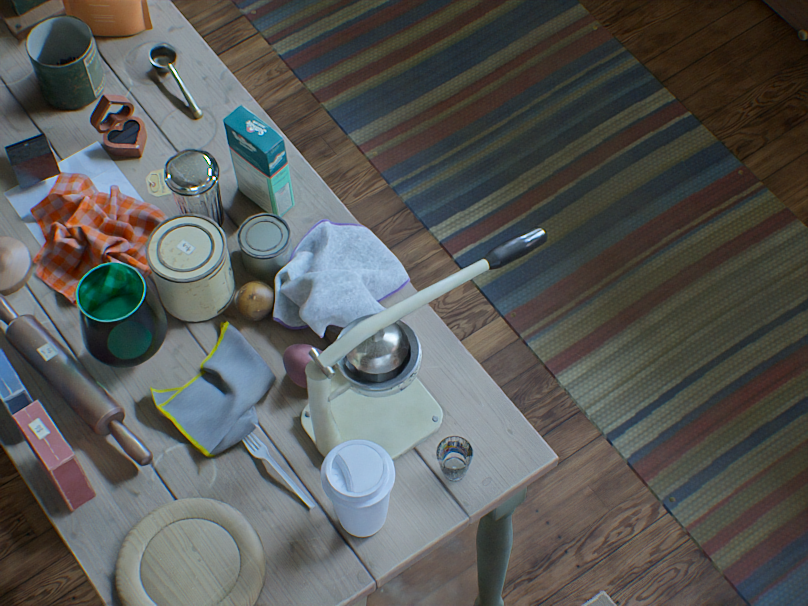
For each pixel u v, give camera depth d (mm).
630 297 3082
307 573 1986
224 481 2055
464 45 3427
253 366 2131
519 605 2764
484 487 2042
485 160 3264
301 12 3487
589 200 3205
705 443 2914
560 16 3463
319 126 3326
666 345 3024
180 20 2471
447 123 3316
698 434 2924
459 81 3375
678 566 2794
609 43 3420
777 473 2879
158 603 1950
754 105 3328
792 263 3115
